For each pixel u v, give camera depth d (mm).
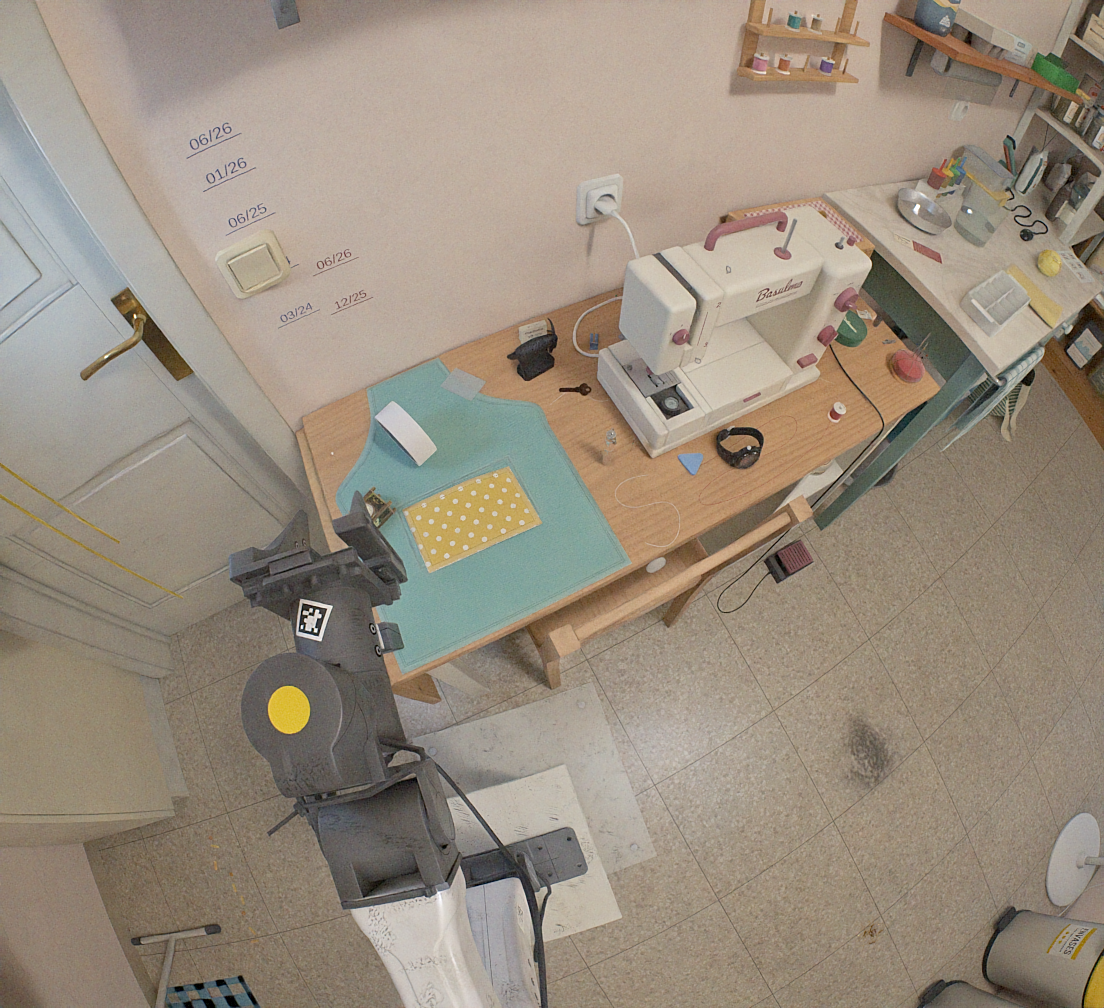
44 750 774
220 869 1150
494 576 734
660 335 612
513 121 584
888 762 1242
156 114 356
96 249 508
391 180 586
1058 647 1317
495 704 1386
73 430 707
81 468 779
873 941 995
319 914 1114
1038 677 1284
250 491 1140
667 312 573
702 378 776
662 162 742
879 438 1067
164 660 1381
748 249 613
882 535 1552
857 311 942
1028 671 1299
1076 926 623
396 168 574
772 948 1035
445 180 622
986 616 1403
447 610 715
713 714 1351
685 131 699
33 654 880
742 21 533
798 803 1222
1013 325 794
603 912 557
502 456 815
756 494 777
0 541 755
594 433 829
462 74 496
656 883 1156
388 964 219
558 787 636
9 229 399
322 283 669
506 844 603
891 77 691
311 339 742
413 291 765
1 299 455
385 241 663
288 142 473
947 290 827
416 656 688
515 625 706
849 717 1315
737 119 707
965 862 1055
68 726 897
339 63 420
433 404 861
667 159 740
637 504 776
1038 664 1304
